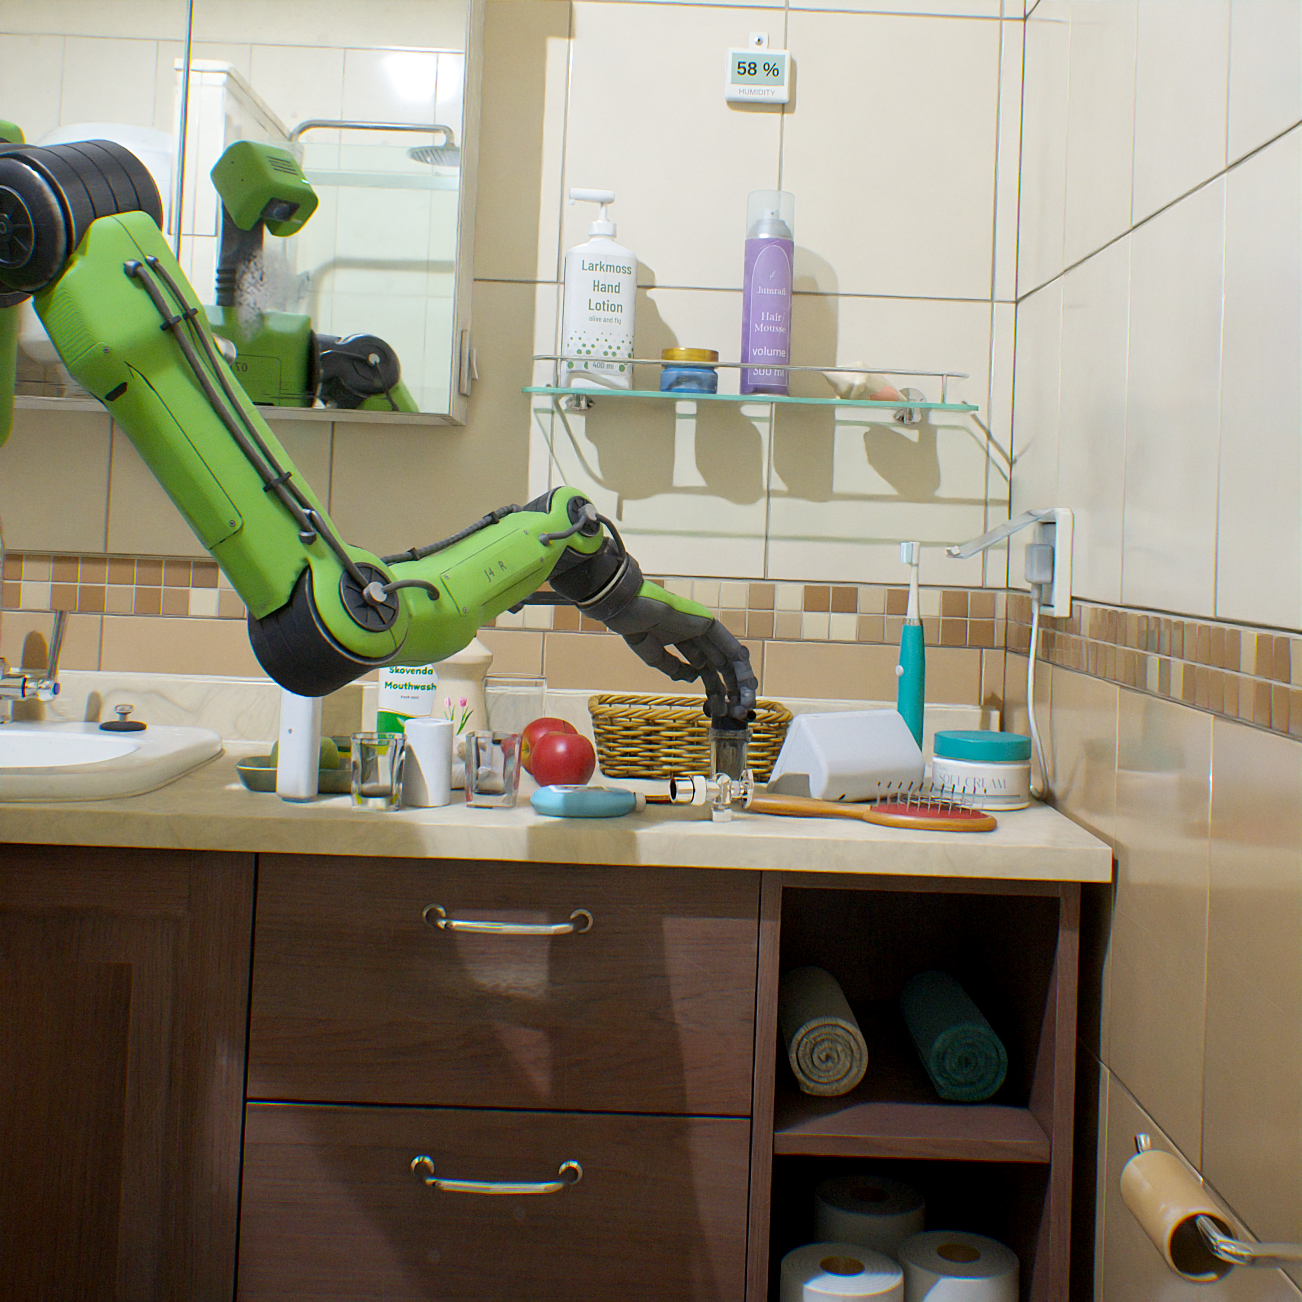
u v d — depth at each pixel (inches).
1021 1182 63.89
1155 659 55.83
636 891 59.61
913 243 79.70
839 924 77.52
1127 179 61.50
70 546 78.34
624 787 68.66
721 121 79.80
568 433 79.00
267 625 48.17
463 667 71.16
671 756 70.95
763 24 80.05
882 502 79.14
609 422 79.05
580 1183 59.13
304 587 47.43
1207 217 52.36
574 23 79.87
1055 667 69.27
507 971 59.40
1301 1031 42.53
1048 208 73.81
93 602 78.24
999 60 80.24
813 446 79.18
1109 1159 58.82
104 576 78.31
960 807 61.56
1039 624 72.37
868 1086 64.95
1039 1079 61.75
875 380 75.33
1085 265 67.07
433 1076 59.20
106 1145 58.93
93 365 46.67
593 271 75.01
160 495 78.52
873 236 79.67
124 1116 58.98
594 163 79.59
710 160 79.70
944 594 78.99
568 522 57.38
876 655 78.81
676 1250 59.09
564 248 79.38
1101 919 61.01
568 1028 59.36
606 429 79.04
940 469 79.26
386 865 59.49
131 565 78.35
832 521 79.05
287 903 59.37
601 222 75.63
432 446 78.86
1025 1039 64.16
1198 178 53.39
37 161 46.19
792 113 79.86
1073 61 70.36
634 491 78.93
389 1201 58.98
